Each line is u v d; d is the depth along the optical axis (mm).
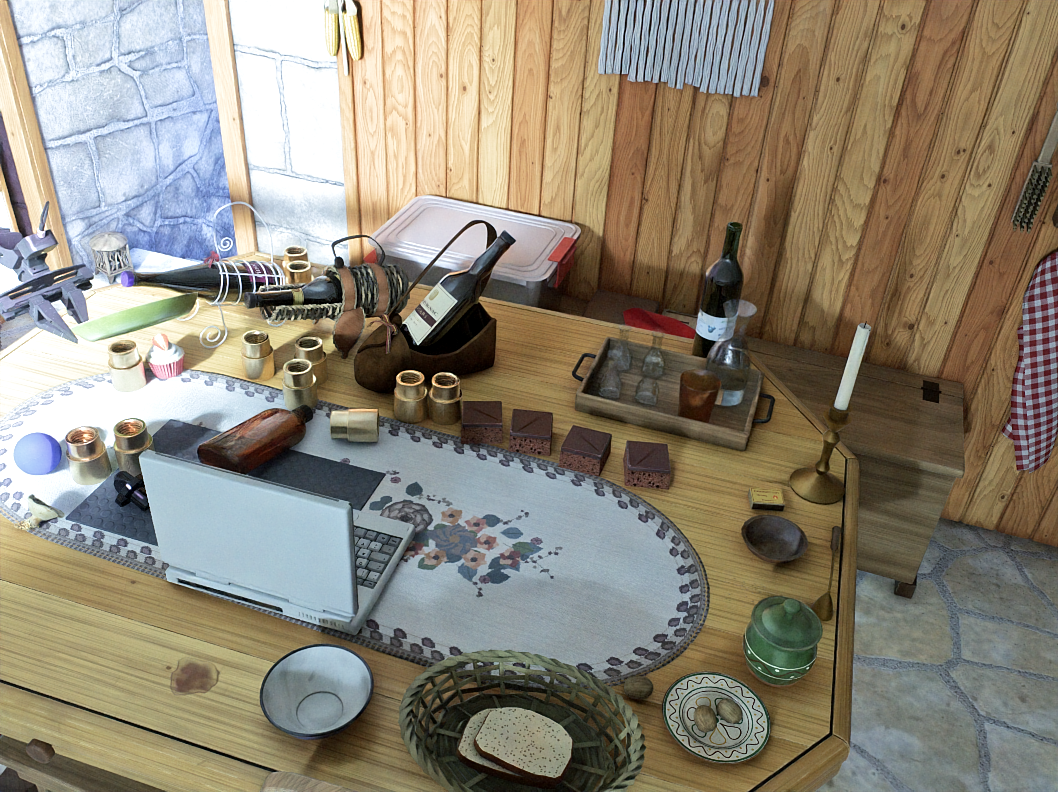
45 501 1513
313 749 1182
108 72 3467
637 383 1856
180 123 3907
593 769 1169
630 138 2459
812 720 1256
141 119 3687
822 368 2526
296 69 2710
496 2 2388
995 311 2378
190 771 1164
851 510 1599
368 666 1227
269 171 2932
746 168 2399
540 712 1234
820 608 1393
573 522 1538
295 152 2861
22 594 1358
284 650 1303
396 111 2644
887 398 2428
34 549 1430
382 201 2820
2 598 1350
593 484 1617
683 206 2508
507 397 1811
